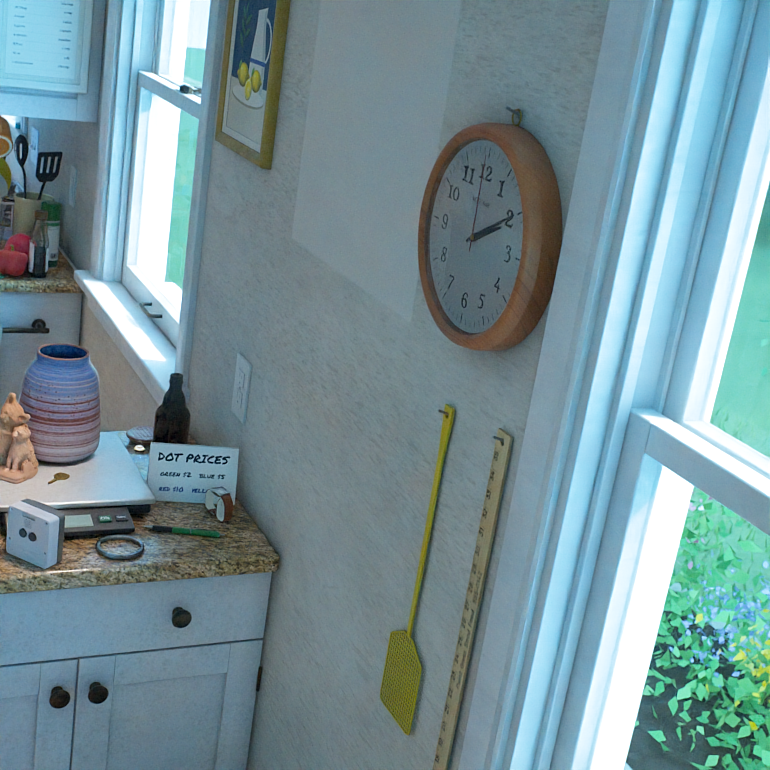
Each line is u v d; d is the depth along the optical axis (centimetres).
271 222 214.5
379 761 176.8
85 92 327.5
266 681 218.5
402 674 168.2
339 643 189.3
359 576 182.5
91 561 199.2
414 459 166.1
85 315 349.0
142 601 205.3
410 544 167.4
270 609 216.4
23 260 342.6
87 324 346.8
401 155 168.9
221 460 226.2
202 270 250.3
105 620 203.7
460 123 154.1
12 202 381.4
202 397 251.0
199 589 209.0
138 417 297.0
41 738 206.6
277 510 212.9
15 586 192.1
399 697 169.0
